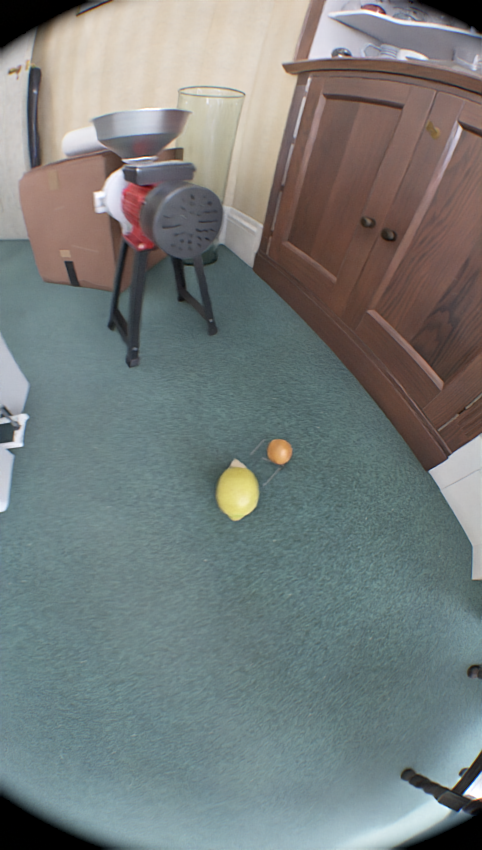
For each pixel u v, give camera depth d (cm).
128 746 18.6
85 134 38.9
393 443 62.3
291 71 29.8
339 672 33.0
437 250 38.2
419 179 31.5
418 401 56.5
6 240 103.9
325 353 75.5
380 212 43.6
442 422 51.9
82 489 43.7
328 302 70.8
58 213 51.2
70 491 42.8
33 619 28.1
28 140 47.4
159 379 60.3
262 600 39.5
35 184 41.1
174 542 42.5
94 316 68.9
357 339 66.6
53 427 48.7
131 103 49.6
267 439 56.7
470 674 29.0
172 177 32.4
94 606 33.2
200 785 15.3
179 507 46.0
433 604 41.2
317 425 61.0
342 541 47.3
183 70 37.3
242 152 70.4
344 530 48.6
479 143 16.7
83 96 39.6
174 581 38.9
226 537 44.6
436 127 20.5
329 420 62.4
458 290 38.4
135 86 41.6
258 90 44.6
